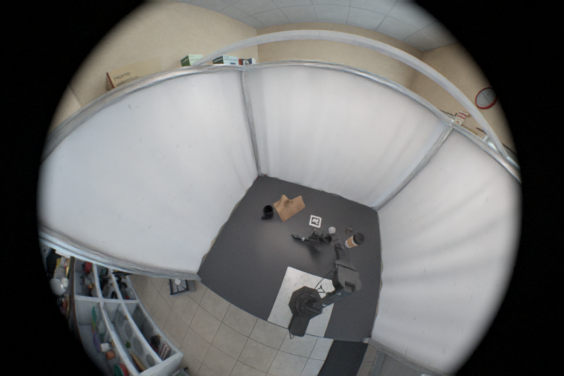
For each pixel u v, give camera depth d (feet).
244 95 1.849
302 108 1.819
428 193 1.187
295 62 1.081
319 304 1.164
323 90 1.406
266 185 3.555
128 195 0.673
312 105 1.722
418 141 1.149
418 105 0.733
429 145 1.030
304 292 1.827
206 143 1.593
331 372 1.558
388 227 2.258
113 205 0.497
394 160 1.728
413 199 1.598
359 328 1.289
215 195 2.214
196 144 1.427
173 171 1.197
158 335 1.723
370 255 2.201
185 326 2.554
